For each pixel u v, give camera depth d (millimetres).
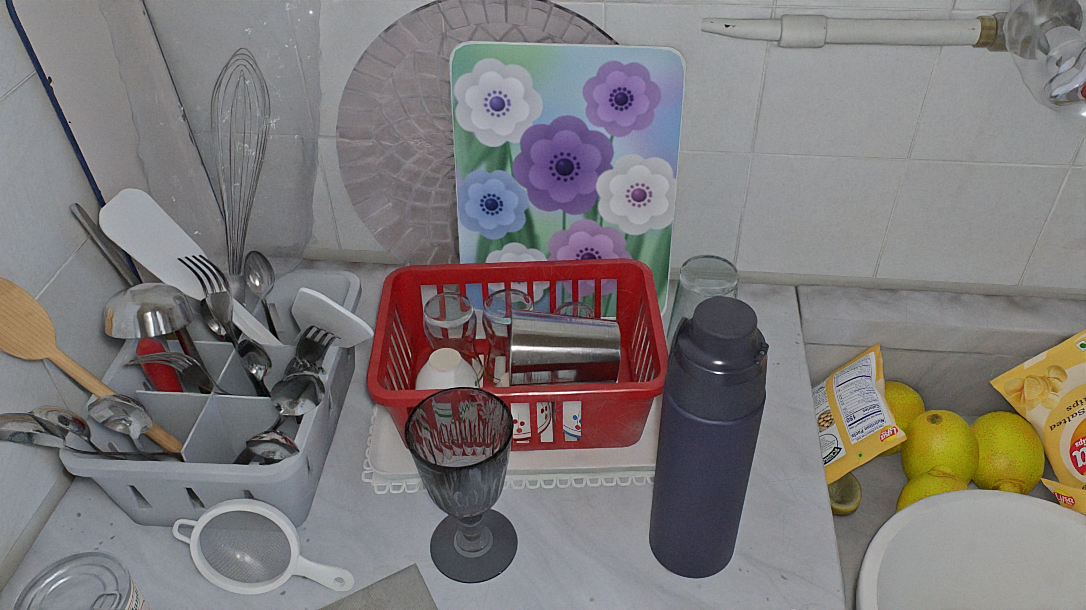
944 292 957
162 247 766
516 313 758
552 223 892
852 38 768
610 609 683
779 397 849
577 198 875
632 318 869
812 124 851
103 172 800
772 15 788
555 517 750
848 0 770
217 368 817
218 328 795
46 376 754
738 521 673
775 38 779
